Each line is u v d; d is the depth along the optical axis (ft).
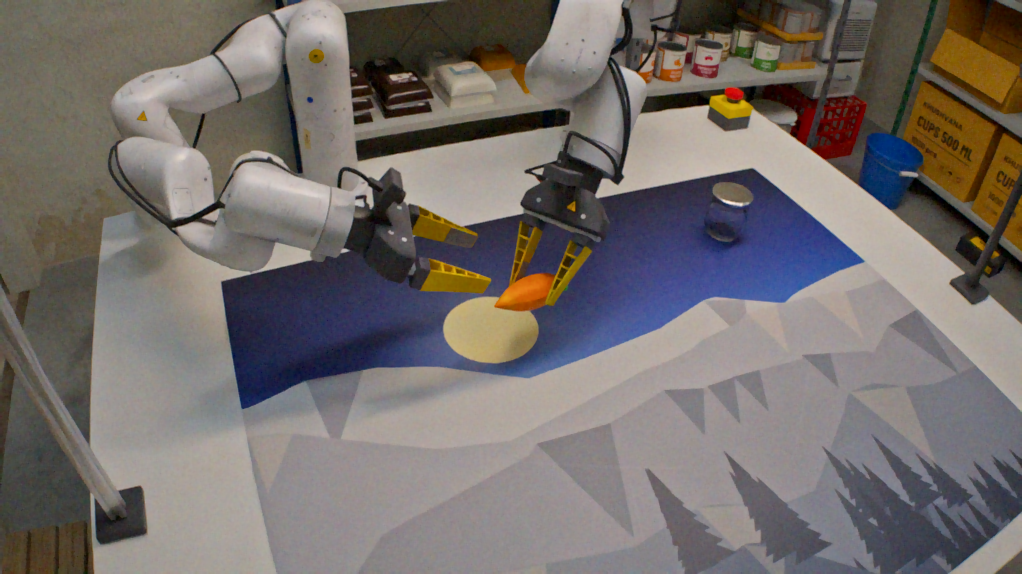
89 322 6.477
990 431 2.537
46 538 4.267
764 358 2.890
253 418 2.571
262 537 2.187
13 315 1.571
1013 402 2.672
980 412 2.624
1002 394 2.703
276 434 2.518
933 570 2.053
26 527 4.607
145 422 2.529
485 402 2.678
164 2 5.965
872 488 2.351
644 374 2.809
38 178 6.470
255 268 2.535
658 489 2.378
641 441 2.544
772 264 3.410
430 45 7.429
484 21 7.480
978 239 7.738
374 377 2.761
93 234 7.174
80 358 6.083
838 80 8.664
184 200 2.667
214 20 6.303
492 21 7.516
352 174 3.718
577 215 2.651
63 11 5.552
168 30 6.162
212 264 3.303
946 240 8.089
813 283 3.301
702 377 2.800
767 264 3.408
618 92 2.605
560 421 2.614
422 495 2.344
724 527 2.251
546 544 2.207
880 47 10.118
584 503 2.333
